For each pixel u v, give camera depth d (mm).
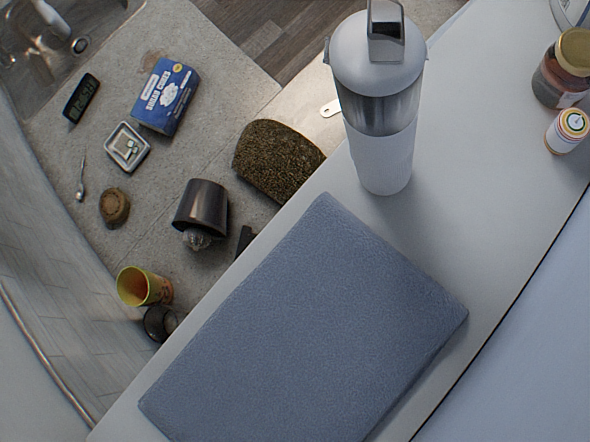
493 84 575
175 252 818
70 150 861
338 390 363
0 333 307
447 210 491
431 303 412
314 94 1052
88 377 402
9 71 906
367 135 323
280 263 413
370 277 421
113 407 310
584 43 506
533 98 575
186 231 772
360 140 338
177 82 949
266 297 394
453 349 419
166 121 900
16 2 1010
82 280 618
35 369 320
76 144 872
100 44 1004
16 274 429
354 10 2266
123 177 866
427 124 536
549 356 258
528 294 429
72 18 1203
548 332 295
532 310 374
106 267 761
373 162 377
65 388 337
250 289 394
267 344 373
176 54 1038
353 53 263
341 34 269
